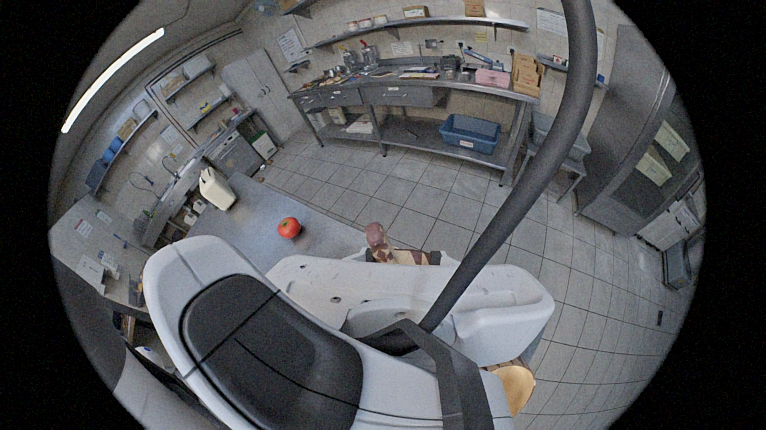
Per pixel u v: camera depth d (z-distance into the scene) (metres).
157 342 0.663
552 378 0.413
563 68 0.487
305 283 0.109
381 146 1.750
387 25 0.848
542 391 0.382
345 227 0.408
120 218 0.801
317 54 1.558
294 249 0.406
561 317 0.659
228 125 1.977
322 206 1.692
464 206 1.345
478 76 0.725
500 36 0.664
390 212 1.476
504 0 0.343
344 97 1.313
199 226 0.602
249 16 0.972
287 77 2.100
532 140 0.993
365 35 1.164
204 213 0.648
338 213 1.596
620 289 0.472
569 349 0.487
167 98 0.924
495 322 0.058
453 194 1.432
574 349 0.464
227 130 1.750
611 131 0.446
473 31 0.744
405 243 1.296
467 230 1.231
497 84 0.702
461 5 0.562
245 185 0.648
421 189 1.535
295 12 0.866
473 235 1.198
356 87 1.176
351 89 1.235
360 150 2.064
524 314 0.058
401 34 1.043
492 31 0.660
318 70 1.808
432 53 1.117
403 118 1.865
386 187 1.638
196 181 1.662
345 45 1.343
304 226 0.439
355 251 0.369
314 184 1.907
